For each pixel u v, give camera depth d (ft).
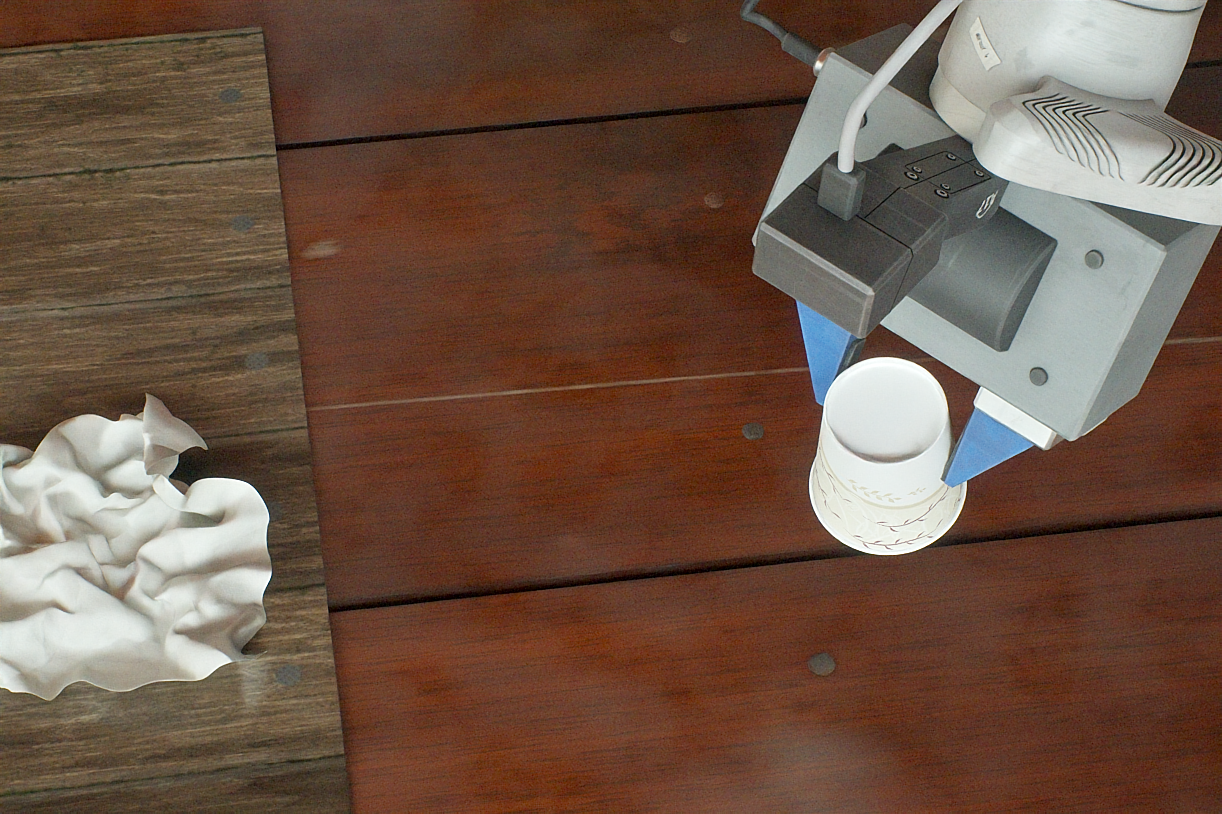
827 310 2.933
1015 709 3.598
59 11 4.369
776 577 3.721
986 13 3.127
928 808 3.503
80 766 3.505
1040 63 3.093
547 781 3.515
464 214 4.115
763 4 4.415
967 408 3.906
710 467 3.831
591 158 4.193
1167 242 3.127
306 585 3.686
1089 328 3.186
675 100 4.276
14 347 3.931
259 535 3.713
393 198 4.132
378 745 3.543
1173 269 3.184
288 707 3.567
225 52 4.310
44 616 3.587
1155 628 3.683
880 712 3.591
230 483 3.720
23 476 3.737
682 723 3.574
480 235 4.090
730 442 3.859
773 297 4.027
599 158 4.193
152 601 3.644
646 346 3.964
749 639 3.657
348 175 4.159
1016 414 3.326
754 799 3.506
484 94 4.275
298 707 3.567
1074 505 3.804
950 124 3.186
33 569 3.629
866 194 2.952
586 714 3.579
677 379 3.927
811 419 3.887
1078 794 3.521
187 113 4.226
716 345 3.968
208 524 3.737
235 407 3.872
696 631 3.663
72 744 3.525
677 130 4.233
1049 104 3.038
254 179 4.144
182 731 3.541
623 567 3.722
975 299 3.176
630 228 4.105
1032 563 3.744
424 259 4.058
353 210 4.115
